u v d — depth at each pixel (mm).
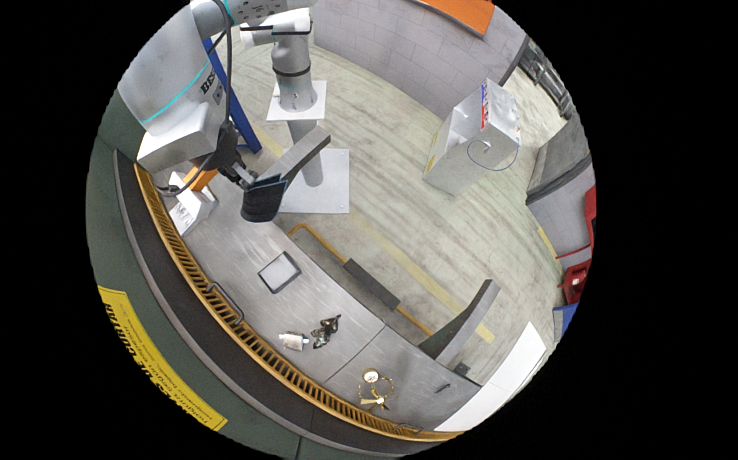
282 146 1694
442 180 1519
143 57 63
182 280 459
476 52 1009
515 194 1657
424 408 467
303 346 541
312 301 580
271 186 431
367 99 1855
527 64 2295
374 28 1443
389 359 534
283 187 463
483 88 998
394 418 458
